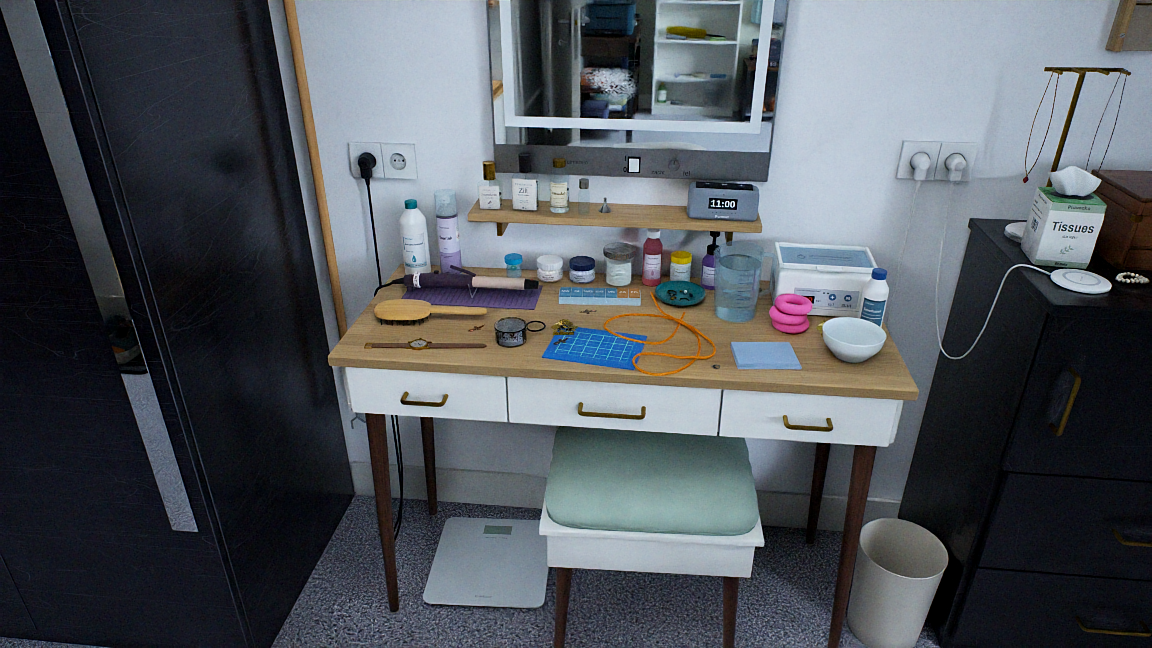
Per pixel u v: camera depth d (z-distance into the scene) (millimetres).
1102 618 1617
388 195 1799
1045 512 1506
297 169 1777
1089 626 1631
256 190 1602
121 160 1197
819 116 1613
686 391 1434
